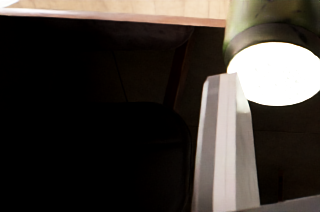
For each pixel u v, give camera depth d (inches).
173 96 32.68
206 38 59.07
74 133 30.10
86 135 30.12
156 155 29.12
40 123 29.97
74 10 16.16
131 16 16.60
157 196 27.93
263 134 78.89
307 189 97.85
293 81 11.53
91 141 29.93
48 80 33.67
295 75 11.39
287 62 10.97
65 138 29.83
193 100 70.17
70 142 29.78
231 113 4.75
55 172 28.68
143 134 30.03
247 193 4.46
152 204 27.78
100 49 34.18
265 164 87.91
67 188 28.39
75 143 29.80
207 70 64.39
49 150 29.22
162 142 29.54
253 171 5.16
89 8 16.12
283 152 84.24
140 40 33.51
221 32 58.29
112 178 28.79
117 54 60.76
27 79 64.23
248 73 11.20
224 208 3.76
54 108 30.75
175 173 28.27
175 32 32.96
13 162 28.20
